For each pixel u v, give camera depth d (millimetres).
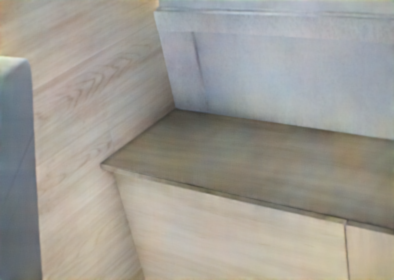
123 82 1808
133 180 1688
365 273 1364
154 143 1821
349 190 1437
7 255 73
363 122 1641
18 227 78
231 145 1726
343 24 1520
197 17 1775
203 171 1634
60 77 1626
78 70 1670
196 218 1611
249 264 1577
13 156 73
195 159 1696
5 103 67
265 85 1772
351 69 1587
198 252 1674
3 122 67
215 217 1566
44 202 1642
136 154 1783
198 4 1771
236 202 1496
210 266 1673
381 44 1504
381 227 1301
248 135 1757
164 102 1960
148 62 1877
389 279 1332
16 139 73
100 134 1767
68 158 1687
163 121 1936
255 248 1535
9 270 74
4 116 67
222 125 1839
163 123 1924
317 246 1411
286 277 1520
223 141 1754
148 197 1685
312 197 1442
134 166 1726
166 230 1709
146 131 1898
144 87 1880
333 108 1676
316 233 1394
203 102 1922
